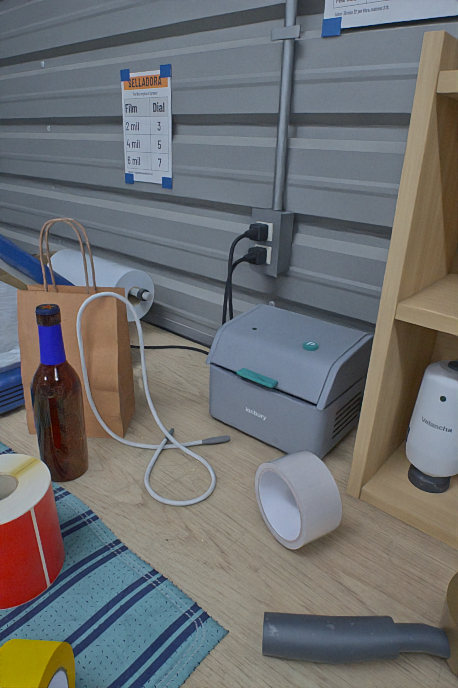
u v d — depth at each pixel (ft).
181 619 1.374
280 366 2.052
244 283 2.916
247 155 2.626
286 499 1.781
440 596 1.477
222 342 2.247
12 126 4.383
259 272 2.631
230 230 2.877
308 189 2.433
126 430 2.270
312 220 2.520
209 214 3.028
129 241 3.576
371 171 2.186
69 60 3.536
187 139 2.928
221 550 1.627
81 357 2.043
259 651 1.300
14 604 1.379
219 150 2.747
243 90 2.520
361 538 1.695
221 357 2.230
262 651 1.239
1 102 4.269
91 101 3.413
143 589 1.464
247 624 1.375
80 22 3.237
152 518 1.755
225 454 2.131
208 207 3.017
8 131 4.459
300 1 2.176
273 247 2.517
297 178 2.451
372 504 1.848
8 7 3.880
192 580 1.510
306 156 2.386
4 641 1.288
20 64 3.999
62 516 1.735
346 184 2.280
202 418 2.401
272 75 2.374
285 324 2.274
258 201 2.667
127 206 3.539
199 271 3.153
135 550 1.614
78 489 1.884
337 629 1.229
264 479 1.728
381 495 1.825
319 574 1.546
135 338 3.324
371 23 1.983
